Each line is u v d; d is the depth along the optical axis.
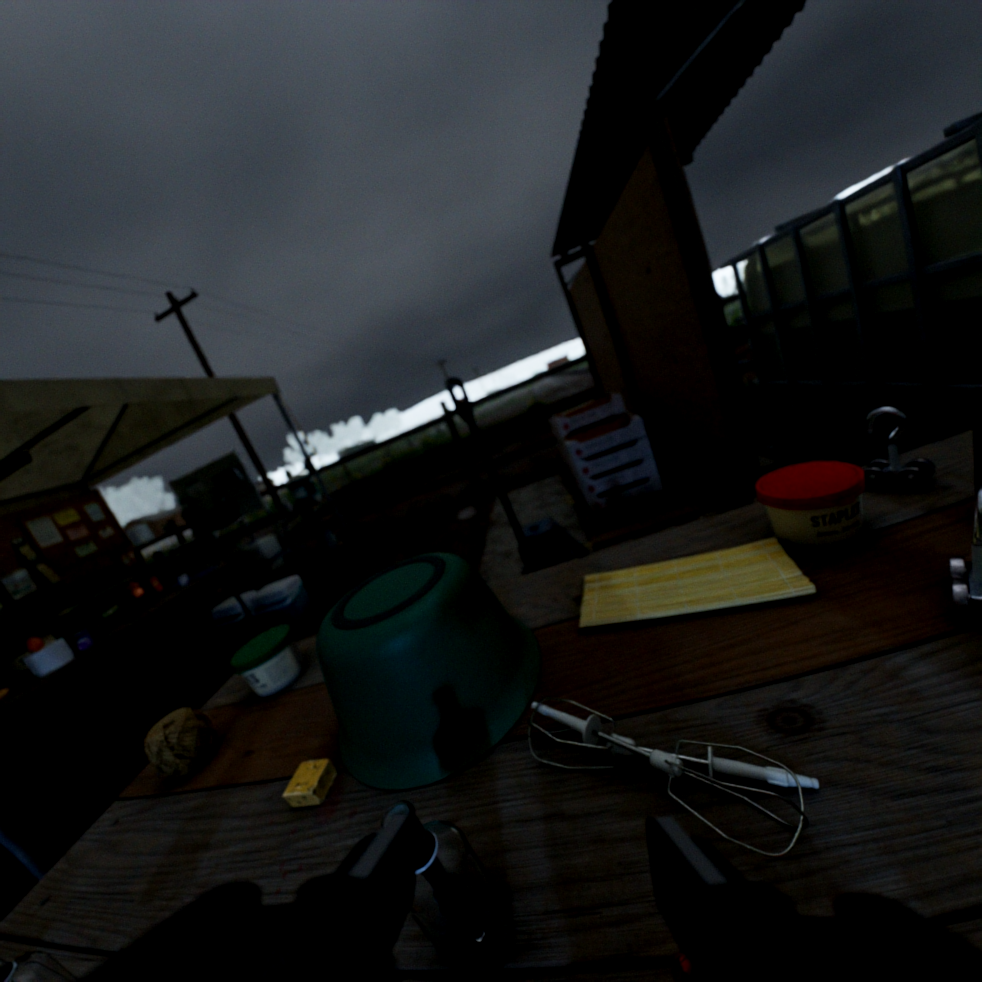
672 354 1.837
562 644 0.449
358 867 0.082
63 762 2.278
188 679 2.814
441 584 0.395
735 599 0.389
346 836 0.319
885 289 0.708
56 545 3.646
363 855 0.087
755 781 0.241
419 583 0.418
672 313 1.667
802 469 0.455
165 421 3.880
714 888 0.071
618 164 2.222
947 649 0.261
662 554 0.540
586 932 0.204
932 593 0.308
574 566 0.608
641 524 2.020
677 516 1.943
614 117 1.632
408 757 0.349
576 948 0.199
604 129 1.707
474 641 0.377
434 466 9.116
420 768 0.345
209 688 2.528
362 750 0.372
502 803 0.297
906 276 0.640
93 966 0.272
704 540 0.530
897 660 0.271
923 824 0.184
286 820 0.357
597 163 2.009
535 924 0.216
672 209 1.271
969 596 0.271
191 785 0.456
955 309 0.596
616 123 1.797
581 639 0.444
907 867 0.173
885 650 0.284
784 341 1.034
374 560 3.856
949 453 0.472
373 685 0.347
